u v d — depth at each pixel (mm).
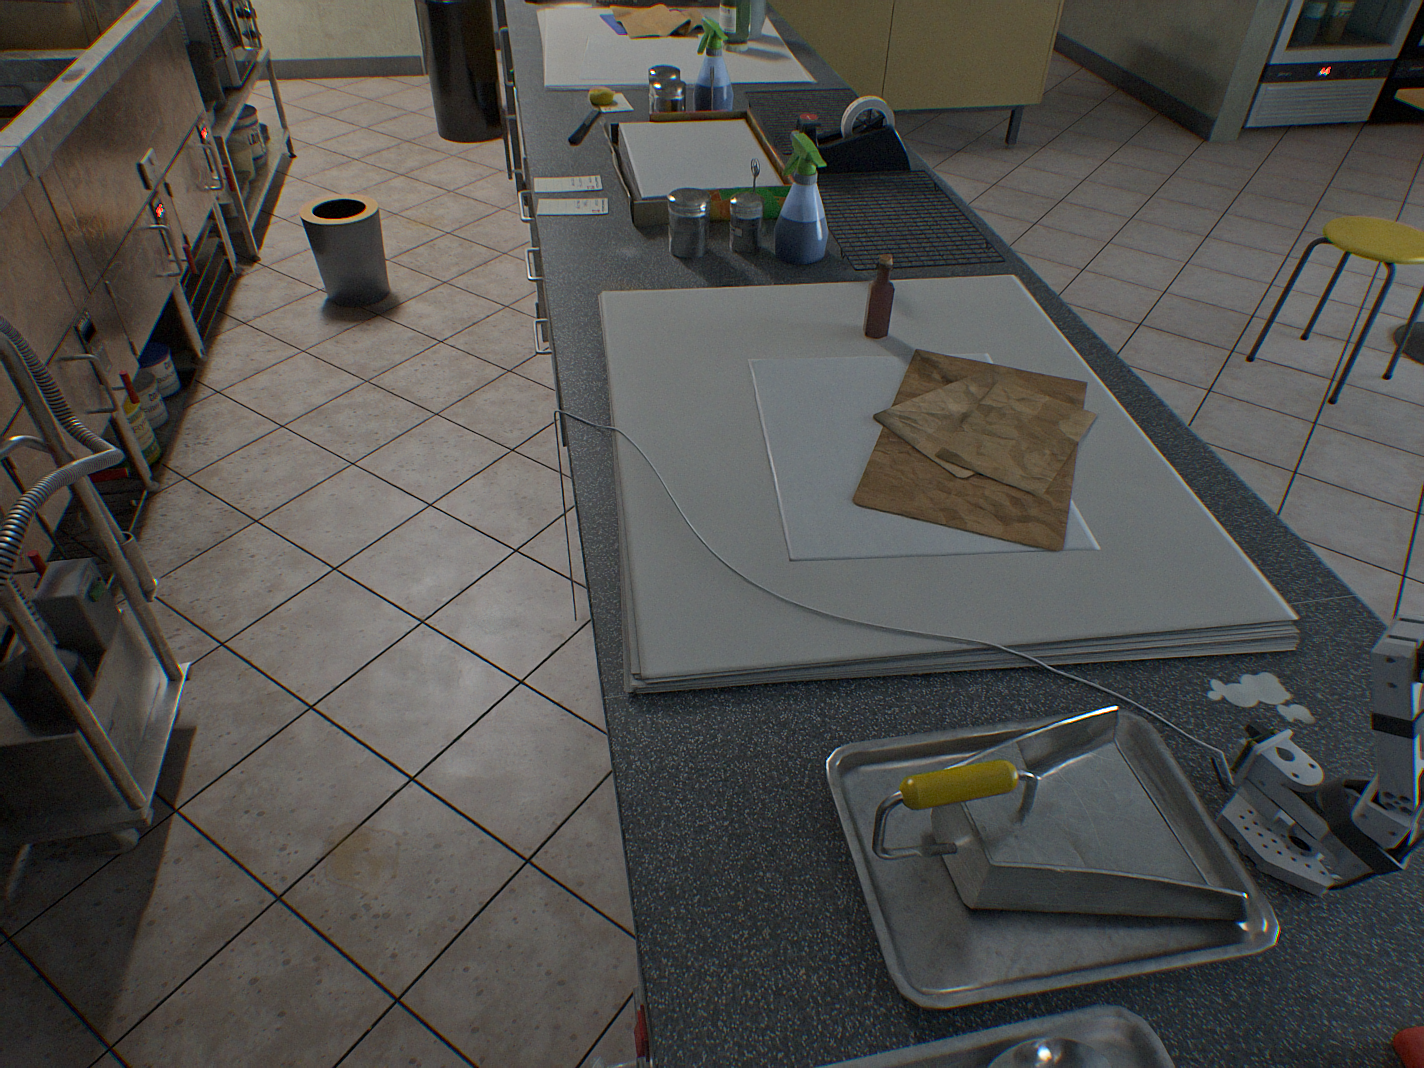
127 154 2504
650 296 1521
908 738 869
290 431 2769
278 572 2324
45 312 1989
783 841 816
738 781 860
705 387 1322
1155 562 1068
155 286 2589
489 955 1629
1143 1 5169
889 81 4305
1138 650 980
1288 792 792
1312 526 2538
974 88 4399
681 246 1652
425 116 4852
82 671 1619
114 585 2279
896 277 1628
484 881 1730
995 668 968
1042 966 738
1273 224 4039
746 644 963
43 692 1564
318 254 3211
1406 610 2306
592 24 2817
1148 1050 681
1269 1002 723
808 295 1534
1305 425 2899
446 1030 1536
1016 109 4540
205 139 3137
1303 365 3167
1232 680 963
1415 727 674
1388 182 4428
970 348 1418
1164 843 817
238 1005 1559
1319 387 3065
